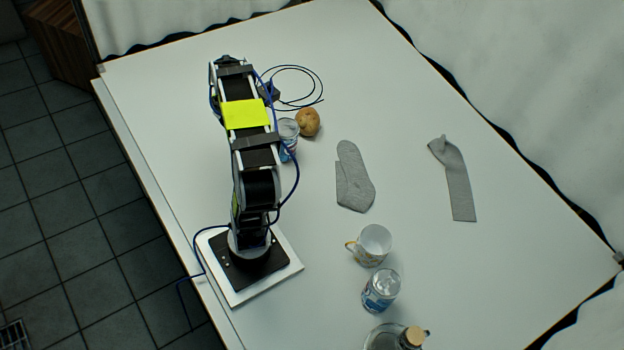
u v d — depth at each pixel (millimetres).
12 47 2302
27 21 1943
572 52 1148
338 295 1079
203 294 1043
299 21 1583
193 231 1118
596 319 923
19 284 1700
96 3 1244
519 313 1112
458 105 1463
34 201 1879
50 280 1722
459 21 1408
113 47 1370
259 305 1043
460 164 1323
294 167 1256
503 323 1093
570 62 1163
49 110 2127
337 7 1650
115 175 1990
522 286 1152
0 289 1682
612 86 1092
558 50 1170
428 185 1281
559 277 1179
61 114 2124
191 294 1758
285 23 1568
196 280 1058
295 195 1209
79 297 1702
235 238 970
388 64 1524
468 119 1436
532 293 1145
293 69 1456
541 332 1094
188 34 2510
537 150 1338
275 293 1062
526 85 1288
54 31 1923
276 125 730
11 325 1629
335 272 1108
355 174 1262
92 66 2014
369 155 1311
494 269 1167
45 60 2126
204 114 1315
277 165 722
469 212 1247
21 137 2032
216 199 1173
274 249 1087
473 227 1226
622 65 1049
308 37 1545
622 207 1204
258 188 715
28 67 2247
